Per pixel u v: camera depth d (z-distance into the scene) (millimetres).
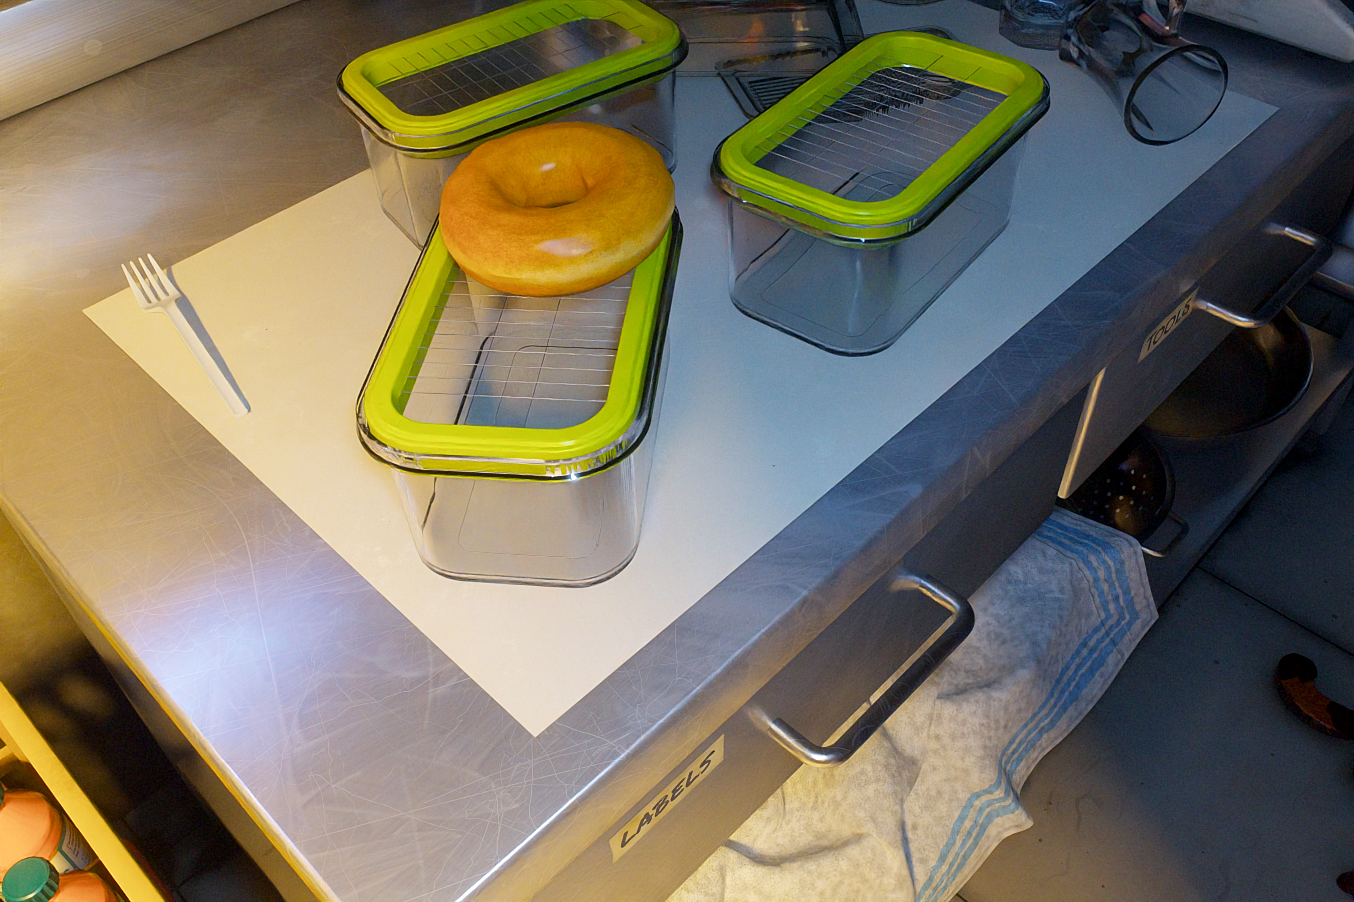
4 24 769
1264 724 1386
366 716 450
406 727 446
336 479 539
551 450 423
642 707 449
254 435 562
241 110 794
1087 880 1260
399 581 495
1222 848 1279
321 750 440
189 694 460
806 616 493
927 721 1095
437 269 501
